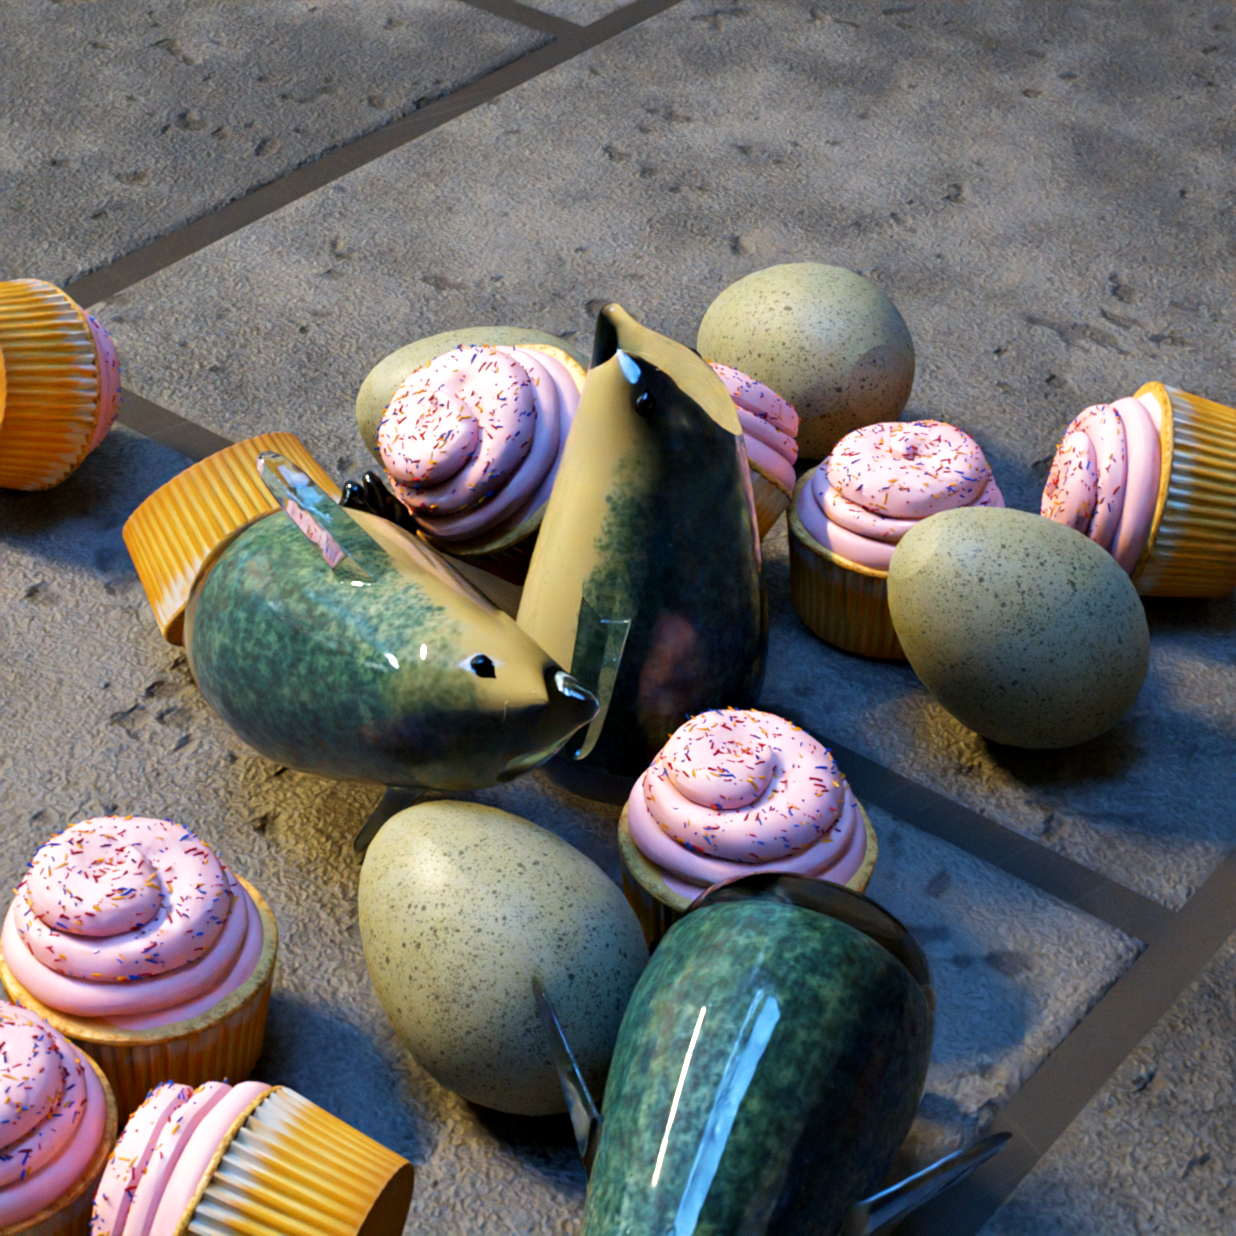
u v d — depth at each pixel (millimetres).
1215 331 918
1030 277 941
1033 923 676
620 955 592
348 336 887
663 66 1062
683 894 630
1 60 1038
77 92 1019
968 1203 603
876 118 1034
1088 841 703
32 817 688
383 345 884
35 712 722
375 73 1045
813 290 806
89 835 602
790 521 755
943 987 656
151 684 734
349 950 655
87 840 601
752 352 807
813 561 750
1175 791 721
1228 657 770
